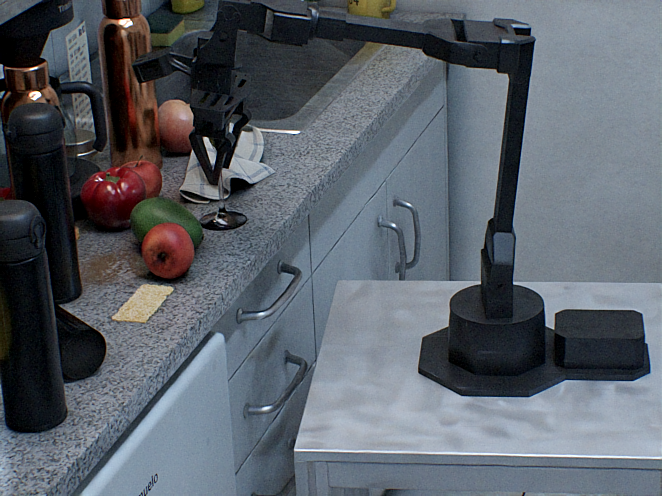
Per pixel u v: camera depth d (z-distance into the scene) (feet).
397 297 7.701
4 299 5.430
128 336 6.267
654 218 10.251
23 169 6.318
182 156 8.020
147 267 6.841
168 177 7.771
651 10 9.727
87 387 5.911
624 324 6.955
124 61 7.559
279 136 8.216
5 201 5.448
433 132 10.088
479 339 6.849
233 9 6.382
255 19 6.407
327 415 6.722
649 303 7.523
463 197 10.615
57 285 6.514
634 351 6.859
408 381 6.953
